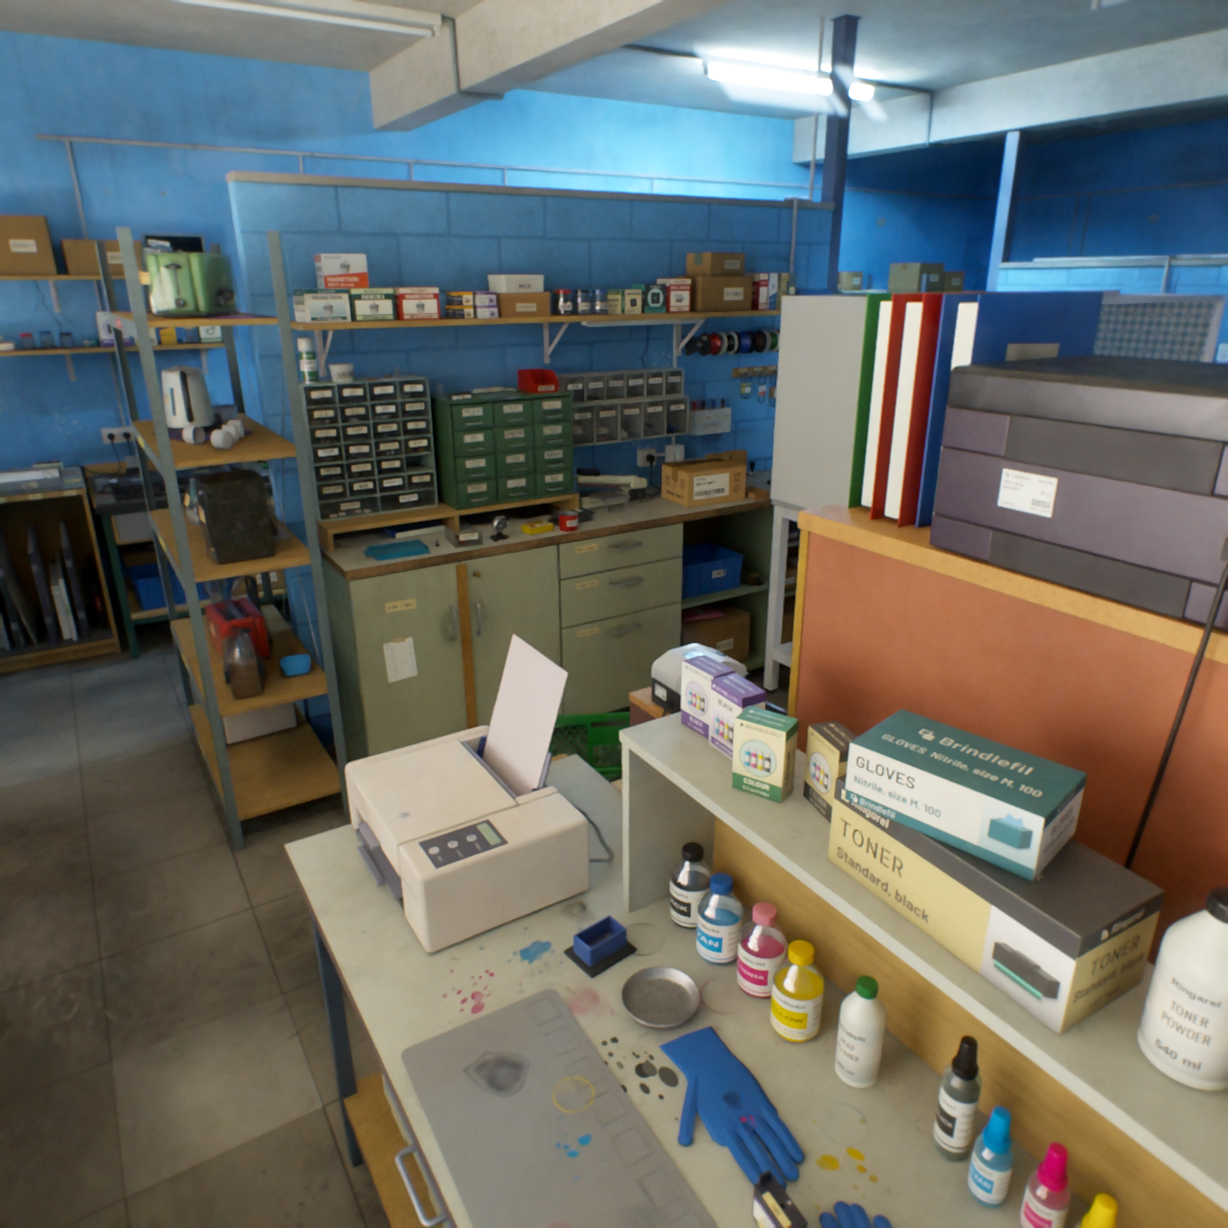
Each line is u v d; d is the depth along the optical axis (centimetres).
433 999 126.5
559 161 558.5
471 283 332.5
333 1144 192.5
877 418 130.8
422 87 430.5
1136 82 446.5
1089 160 725.3
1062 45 438.4
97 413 466.8
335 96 481.5
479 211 326.1
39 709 389.5
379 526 313.2
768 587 398.8
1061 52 452.0
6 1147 192.2
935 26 404.1
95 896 270.8
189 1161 189.0
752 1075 113.5
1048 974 78.7
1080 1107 96.5
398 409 317.3
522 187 330.6
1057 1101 99.0
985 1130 96.9
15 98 411.9
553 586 334.2
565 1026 121.4
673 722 135.2
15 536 461.7
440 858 133.5
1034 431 101.6
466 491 328.2
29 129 417.9
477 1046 118.3
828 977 129.9
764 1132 105.5
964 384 108.2
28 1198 181.5
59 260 438.8
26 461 456.5
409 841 138.4
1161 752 96.4
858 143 597.8
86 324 452.6
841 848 100.6
